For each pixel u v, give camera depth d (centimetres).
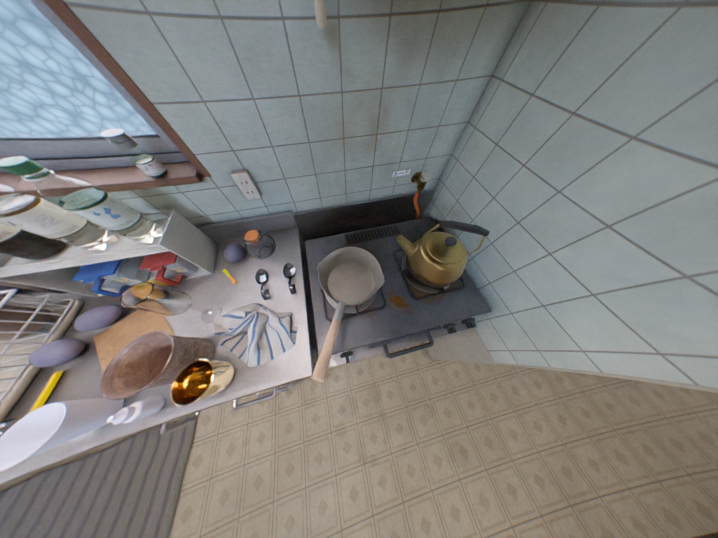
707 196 25.5
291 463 92.9
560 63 34.9
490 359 65.8
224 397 44.7
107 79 37.2
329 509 85.9
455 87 46.1
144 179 45.9
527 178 42.5
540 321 46.2
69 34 33.1
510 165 45.5
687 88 25.6
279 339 50.9
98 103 40.4
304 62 36.1
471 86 46.9
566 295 40.1
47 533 86.7
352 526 83.7
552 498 89.1
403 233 71.9
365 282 56.7
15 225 38.0
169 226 49.2
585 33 32.0
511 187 46.2
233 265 64.1
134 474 92.6
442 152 61.6
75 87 38.4
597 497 90.1
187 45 31.8
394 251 66.5
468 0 35.2
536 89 38.4
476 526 84.4
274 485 89.5
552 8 35.2
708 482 95.1
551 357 45.8
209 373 46.1
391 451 94.9
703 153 25.3
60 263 45.8
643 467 95.7
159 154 47.9
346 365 114.6
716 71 24.3
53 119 41.5
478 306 56.4
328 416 101.8
